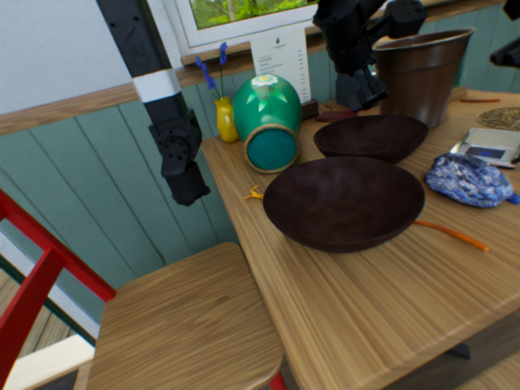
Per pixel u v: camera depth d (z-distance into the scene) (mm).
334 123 483
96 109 652
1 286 1546
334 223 308
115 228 819
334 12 309
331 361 184
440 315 195
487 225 260
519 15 348
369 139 474
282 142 417
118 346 548
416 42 511
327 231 299
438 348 186
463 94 589
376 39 359
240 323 534
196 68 689
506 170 329
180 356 501
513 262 220
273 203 315
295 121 454
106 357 532
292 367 188
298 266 265
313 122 667
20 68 572
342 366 180
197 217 908
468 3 892
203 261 720
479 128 444
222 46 550
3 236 713
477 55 1018
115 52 617
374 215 305
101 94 641
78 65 604
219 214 935
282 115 429
